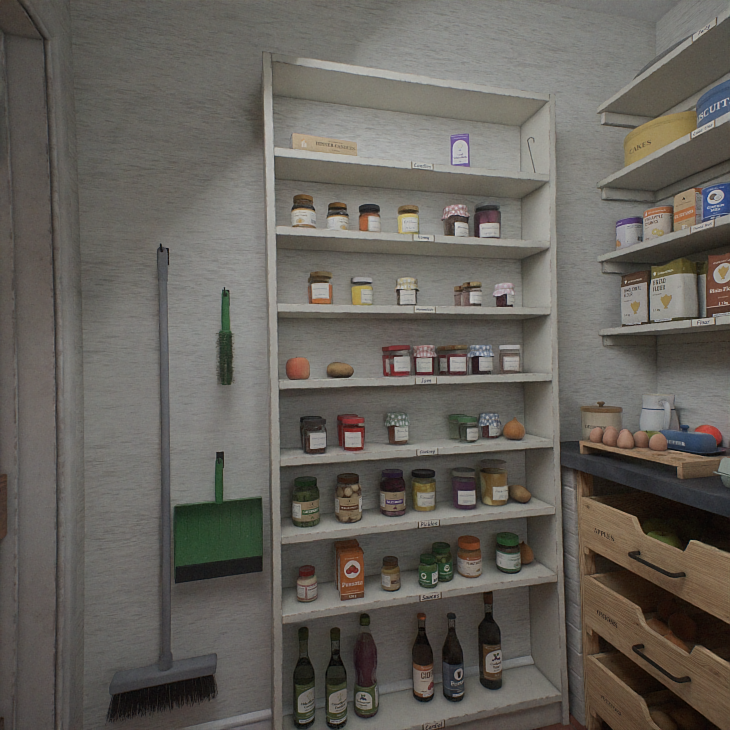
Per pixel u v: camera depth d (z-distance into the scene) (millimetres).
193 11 1405
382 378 1377
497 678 1538
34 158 1121
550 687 1552
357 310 1358
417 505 1496
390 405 1555
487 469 1602
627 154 1654
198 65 1407
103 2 1345
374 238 1372
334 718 1384
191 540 1347
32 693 1116
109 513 1338
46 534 1123
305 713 1389
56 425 1134
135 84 1363
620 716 1369
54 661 1127
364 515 1463
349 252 1522
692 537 1443
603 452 1507
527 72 1694
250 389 1439
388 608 1549
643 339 1795
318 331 1494
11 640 1094
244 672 1431
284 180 1469
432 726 1409
